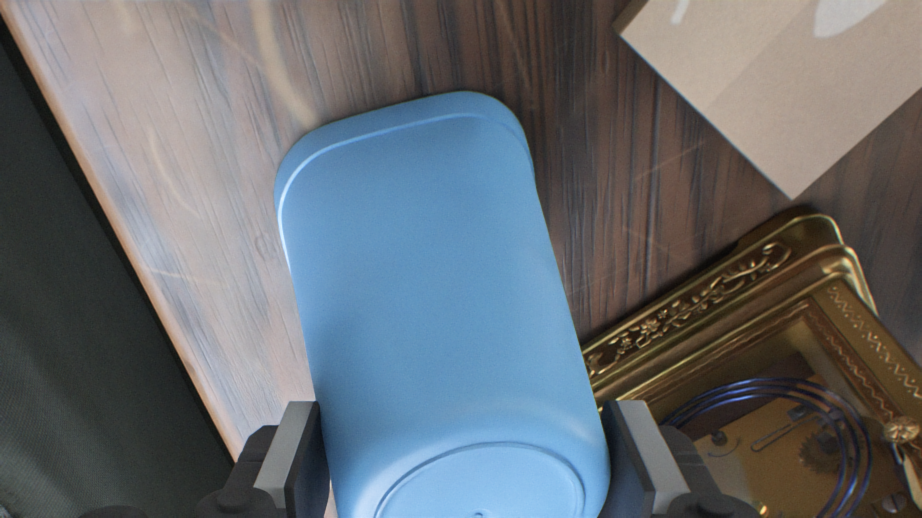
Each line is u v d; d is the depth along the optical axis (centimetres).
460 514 13.8
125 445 41.0
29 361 31.9
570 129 18.7
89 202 54.1
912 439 16.4
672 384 21.2
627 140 19.0
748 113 18.1
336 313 14.9
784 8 16.5
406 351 13.3
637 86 18.0
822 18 16.7
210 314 21.9
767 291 20.1
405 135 17.1
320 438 15.2
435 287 14.0
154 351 57.7
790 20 16.6
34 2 15.9
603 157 19.3
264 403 24.5
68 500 32.2
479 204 15.3
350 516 13.8
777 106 18.0
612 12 16.8
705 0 16.2
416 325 13.5
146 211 19.4
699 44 16.9
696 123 18.8
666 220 20.7
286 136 18.3
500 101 18.1
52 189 45.7
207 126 18.0
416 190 15.8
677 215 20.6
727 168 19.7
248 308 21.8
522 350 13.0
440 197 15.5
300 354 23.2
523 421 12.3
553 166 19.3
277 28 16.6
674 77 17.4
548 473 13.1
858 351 18.1
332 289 15.2
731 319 20.6
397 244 15.0
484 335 13.1
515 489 13.4
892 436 16.6
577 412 12.7
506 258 14.4
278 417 25.0
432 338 13.3
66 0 15.9
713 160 19.5
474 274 14.1
